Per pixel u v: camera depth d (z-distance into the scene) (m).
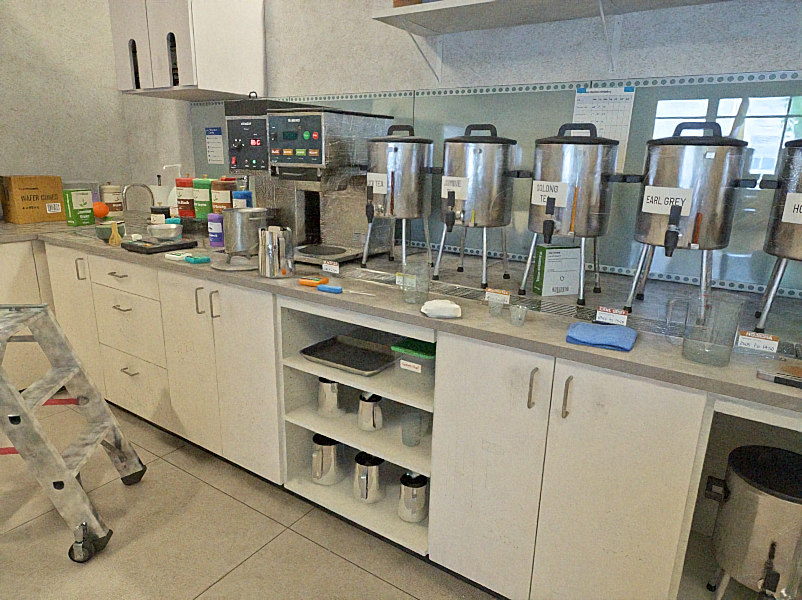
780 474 1.279
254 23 2.739
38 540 1.862
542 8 1.837
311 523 1.980
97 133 3.536
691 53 1.788
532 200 1.659
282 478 2.036
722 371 1.134
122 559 1.785
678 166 1.384
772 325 1.464
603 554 1.342
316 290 1.718
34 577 1.702
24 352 2.758
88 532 1.780
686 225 1.402
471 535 1.566
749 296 1.776
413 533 1.769
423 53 2.331
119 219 3.297
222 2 2.567
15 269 2.661
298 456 2.066
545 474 1.386
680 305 1.644
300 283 1.783
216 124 3.153
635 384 1.209
